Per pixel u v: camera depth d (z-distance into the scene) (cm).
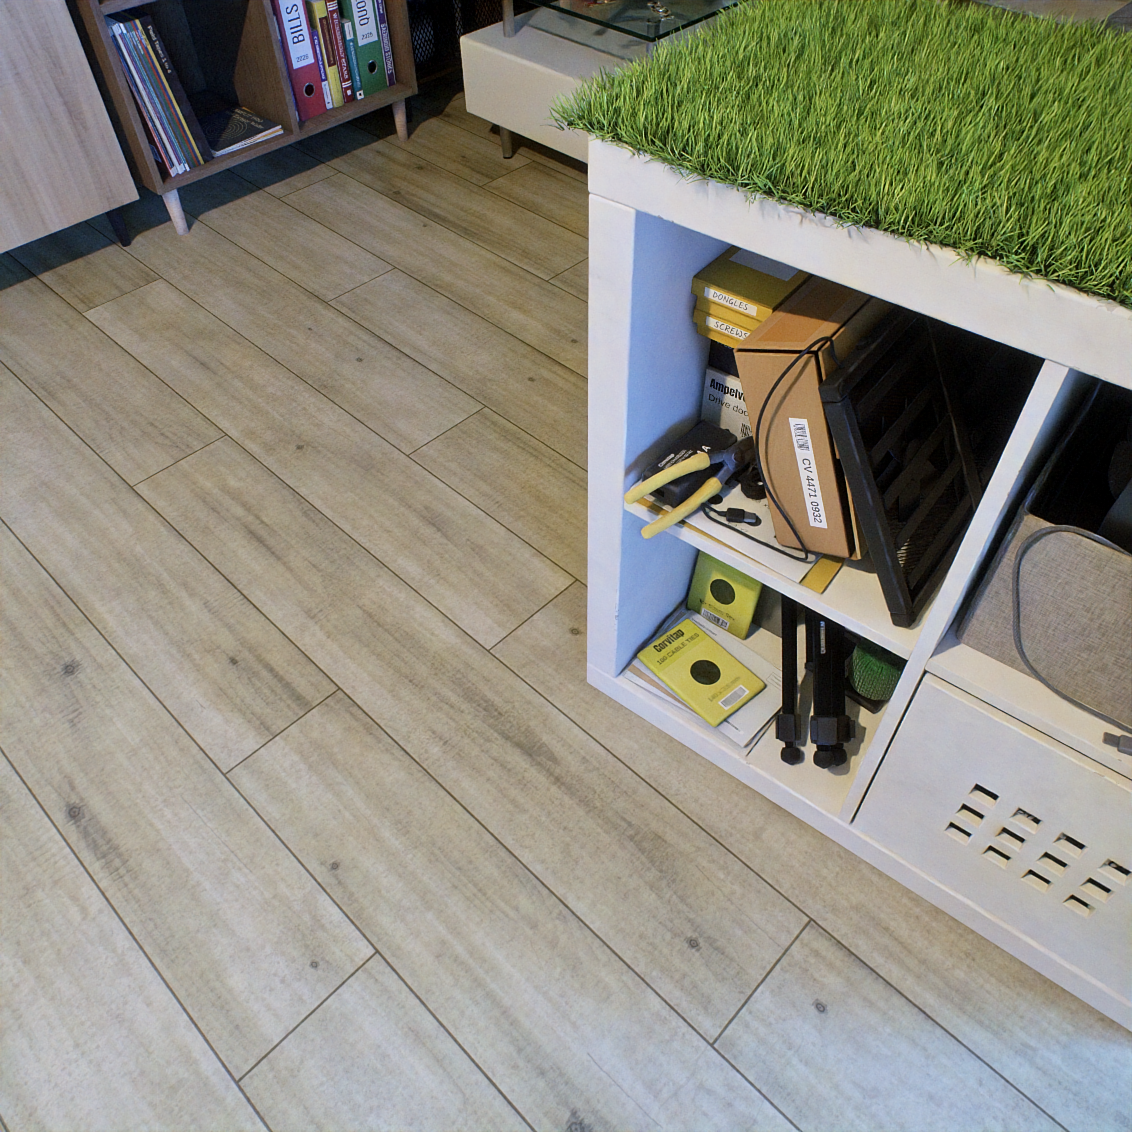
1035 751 84.4
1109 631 75.6
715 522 96.1
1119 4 288.5
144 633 139.6
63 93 184.0
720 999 104.2
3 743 127.2
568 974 106.2
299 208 225.3
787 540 92.2
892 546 83.6
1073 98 73.9
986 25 84.5
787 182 64.9
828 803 114.0
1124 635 75.0
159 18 222.7
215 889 113.3
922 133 69.1
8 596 144.7
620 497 100.2
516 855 115.7
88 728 128.6
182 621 141.0
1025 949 104.0
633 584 115.1
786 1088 98.3
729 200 69.0
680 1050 100.8
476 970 106.6
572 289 200.4
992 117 70.8
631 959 107.2
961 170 65.5
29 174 187.2
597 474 100.3
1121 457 70.5
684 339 94.1
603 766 123.8
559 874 114.1
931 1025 102.2
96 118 190.8
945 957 107.0
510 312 194.8
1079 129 71.1
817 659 112.8
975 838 97.8
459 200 227.1
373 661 135.7
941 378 88.1
